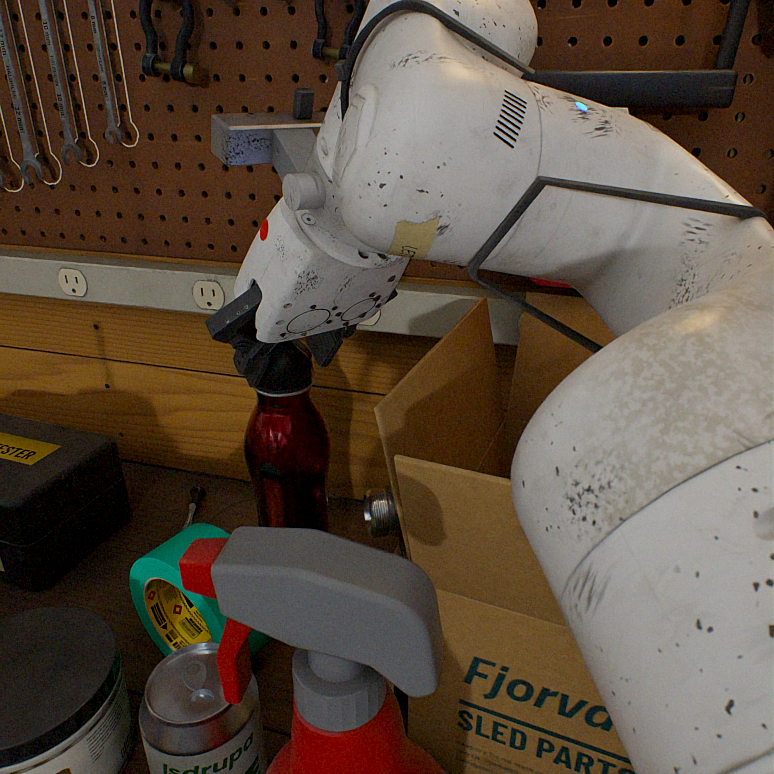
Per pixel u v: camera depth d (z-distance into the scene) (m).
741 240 0.214
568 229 0.245
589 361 0.144
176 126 0.600
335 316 0.430
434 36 0.232
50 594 0.590
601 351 0.144
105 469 0.641
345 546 0.227
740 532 0.108
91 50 0.597
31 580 0.584
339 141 0.239
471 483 0.284
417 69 0.218
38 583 0.587
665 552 0.114
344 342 0.647
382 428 0.337
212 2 0.546
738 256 0.209
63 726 0.378
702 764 0.102
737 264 0.206
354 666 0.231
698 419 0.121
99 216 0.667
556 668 0.349
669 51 0.472
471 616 0.358
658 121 0.492
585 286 0.285
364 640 0.218
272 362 0.484
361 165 0.222
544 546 0.145
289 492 0.519
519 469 0.153
